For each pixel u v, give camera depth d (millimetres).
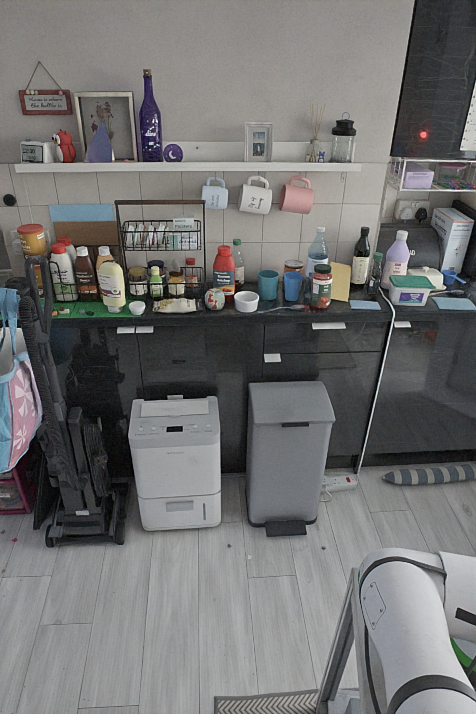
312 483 1919
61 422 1672
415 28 1573
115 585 1813
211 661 1589
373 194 1839
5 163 1684
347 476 2253
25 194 1745
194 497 1903
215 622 1702
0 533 1994
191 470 1817
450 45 1607
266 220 1867
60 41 1499
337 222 1891
